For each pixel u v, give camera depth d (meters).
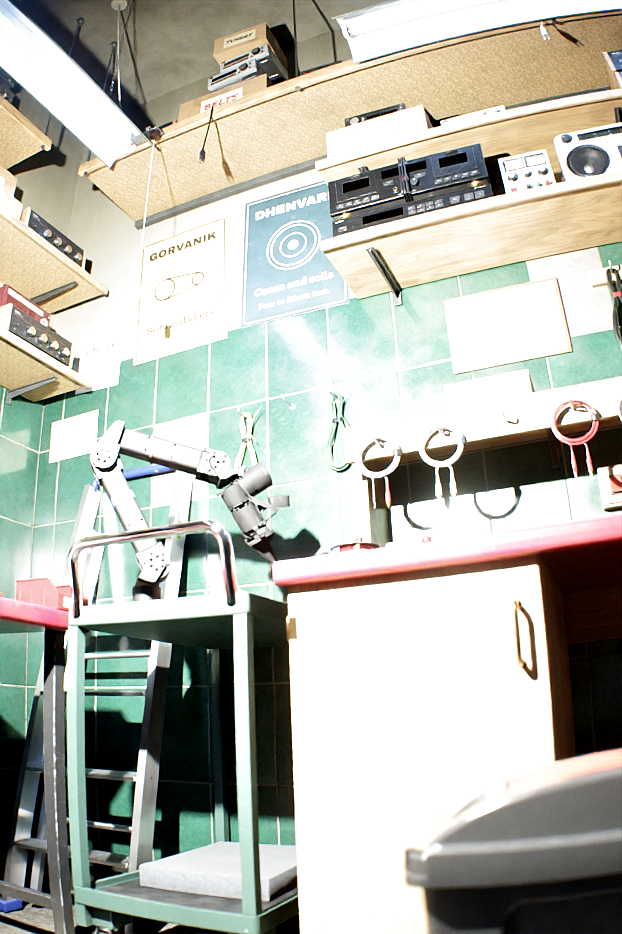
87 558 2.212
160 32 2.460
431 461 1.554
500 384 1.597
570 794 0.595
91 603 2.156
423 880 0.593
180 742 1.898
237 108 2.026
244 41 2.190
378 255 1.849
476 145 1.737
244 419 2.100
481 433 1.547
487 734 1.065
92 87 1.908
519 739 1.042
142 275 2.476
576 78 1.897
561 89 1.950
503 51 1.820
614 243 1.799
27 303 2.236
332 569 1.219
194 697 1.921
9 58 1.704
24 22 1.616
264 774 1.776
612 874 0.549
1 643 2.113
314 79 1.925
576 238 1.783
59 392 2.376
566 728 1.269
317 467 1.973
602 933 0.545
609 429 1.677
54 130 2.717
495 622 1.113
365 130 1.919
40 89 1.841
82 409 2.407
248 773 1.158
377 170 1.834
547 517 1.680
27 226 2.099
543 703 1.044
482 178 1.707
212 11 2.381
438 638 1.143
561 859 0.558
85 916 1.195
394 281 1.970
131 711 1.989
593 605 1.546
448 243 1.817
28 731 1.817
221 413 2.157
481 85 1.961
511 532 1.113
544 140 1.801
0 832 1.903
